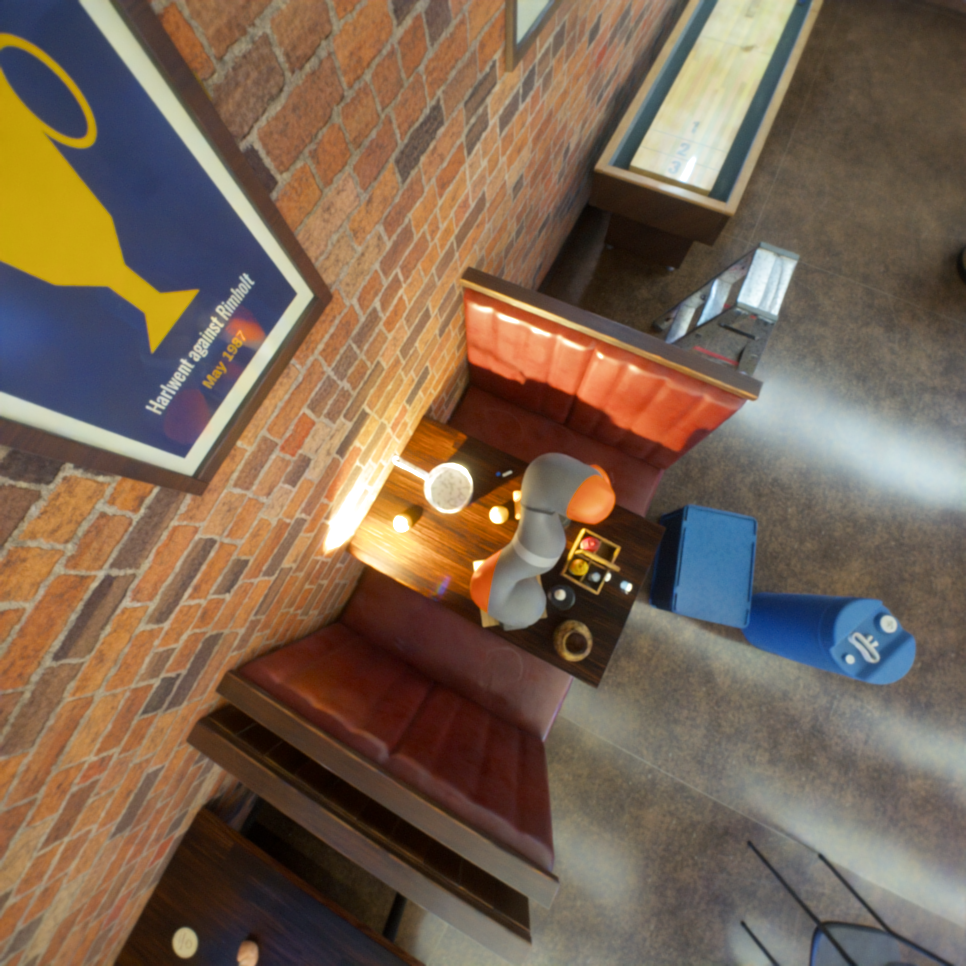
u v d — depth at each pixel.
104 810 0.891
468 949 1.794
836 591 2.060
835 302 2.464
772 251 1.706
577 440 1.883
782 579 2.095
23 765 0.647
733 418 2.328
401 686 1.453
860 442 2.240
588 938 1.773
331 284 0.835
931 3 3.091
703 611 1.793
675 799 1.888
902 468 2.187
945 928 1.662
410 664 1.698
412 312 1.196
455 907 0.946
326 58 0.594
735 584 1.811
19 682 0.585
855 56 2.977
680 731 1.959
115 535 0.635
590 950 1.760
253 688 1.109
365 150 0.751
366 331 1.026
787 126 2.837
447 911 0.945
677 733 1.957
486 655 1.686
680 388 1.294
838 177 2.696
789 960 1.689
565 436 1.891
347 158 0.721
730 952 1.716
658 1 2.028
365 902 1.870
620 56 1.873
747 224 2.648
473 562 1.483
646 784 1.913
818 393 2.328
